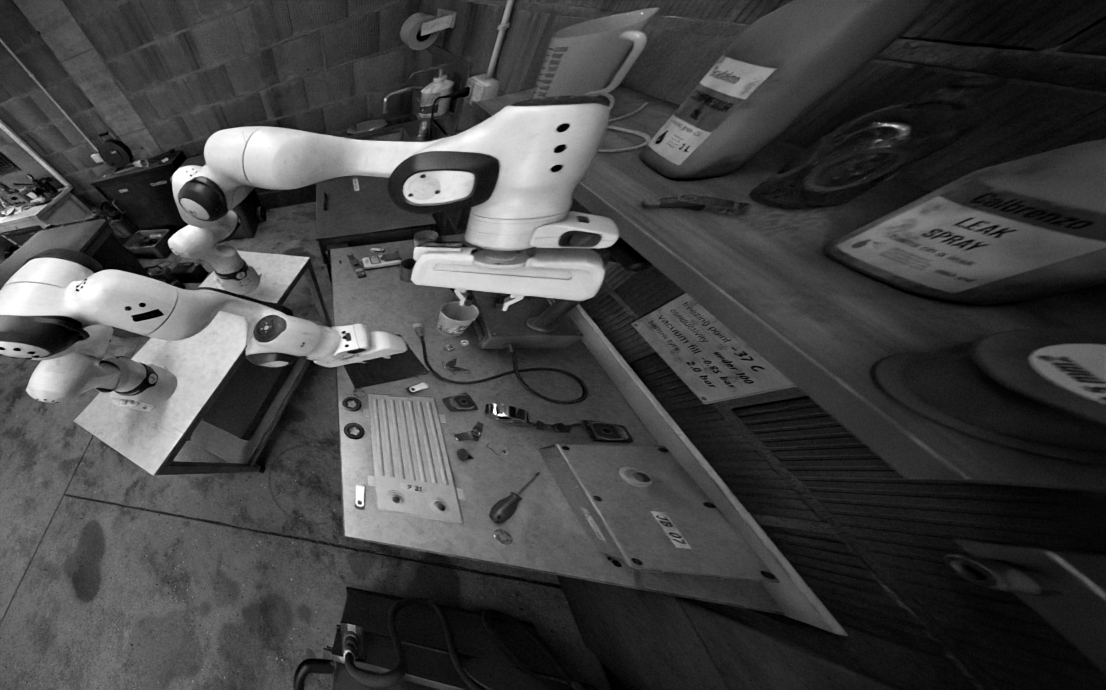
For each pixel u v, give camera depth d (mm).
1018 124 249
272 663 1020
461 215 1470
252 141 425
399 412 709
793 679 418
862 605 362
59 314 370
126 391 791
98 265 468
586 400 633
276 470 1433
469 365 750
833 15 247
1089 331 168
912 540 323
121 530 1440
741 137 323
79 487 1650
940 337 216
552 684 613
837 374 217
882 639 350
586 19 644
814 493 391
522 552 511
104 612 1242
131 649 1141
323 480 1351
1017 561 235
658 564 408
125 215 3109
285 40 1908
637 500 454
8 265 1675
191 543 1324
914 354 211
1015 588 225
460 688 580
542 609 943
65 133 2638
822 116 348
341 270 1117
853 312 239
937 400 190
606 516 451
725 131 324
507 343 710
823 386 219
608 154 451
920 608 325
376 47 1898
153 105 2352
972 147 268
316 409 1584
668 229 336
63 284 398
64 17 1893
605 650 790
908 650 333
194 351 995
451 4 1296
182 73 2130
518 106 267
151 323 406
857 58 258
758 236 302
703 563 399
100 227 1775
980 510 284
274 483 1397
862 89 320
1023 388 161
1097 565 215
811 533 398
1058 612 222
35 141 2737
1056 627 224
